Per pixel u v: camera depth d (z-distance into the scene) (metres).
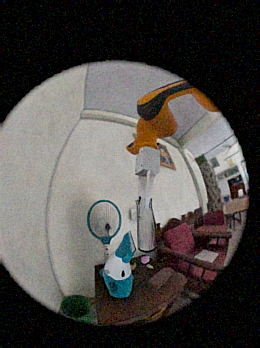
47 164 0.431
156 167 0.205
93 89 0.502
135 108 0.921
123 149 0.842
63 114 0.402
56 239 0.411
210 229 0.493
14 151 0.120
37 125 0.197
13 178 0.150
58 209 0.484
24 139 0.154
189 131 1.066
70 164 0.612
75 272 0.359
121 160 0.775
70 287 0.277
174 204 0.821
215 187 0.807
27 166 0.234
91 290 0.317
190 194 1.053
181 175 1.111
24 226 0.203
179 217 0.791
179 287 0.099
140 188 0.292
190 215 0.809
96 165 0.678
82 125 0.829
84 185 0.595
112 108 0.936
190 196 1.034
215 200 0.774
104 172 0.678
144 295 0.130
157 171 0.206
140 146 0.237
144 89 0.490
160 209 0.730
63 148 0.639
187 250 0.411
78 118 0.800
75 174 0.600
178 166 1.181
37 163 0.315
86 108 0.860
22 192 0.216
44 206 0.422
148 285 0.172
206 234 0.373
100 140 0.798
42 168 0.378
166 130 0.165
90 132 0.809
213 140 0.878
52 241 0.395
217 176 1.677
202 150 1.538
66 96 0.271
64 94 0.229
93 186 0.613
